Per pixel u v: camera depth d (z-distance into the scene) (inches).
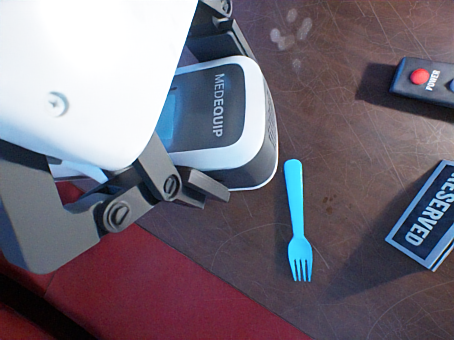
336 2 14.20
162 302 27.50
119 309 28.39
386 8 13.76
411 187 13.43
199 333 26.77
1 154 2.57
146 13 3.06
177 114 5.51
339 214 14.04
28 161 2.75
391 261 13.56
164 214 15.86
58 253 3.07
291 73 14.58
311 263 13.91
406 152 13.49
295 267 14.42
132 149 3.16
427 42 13.40
